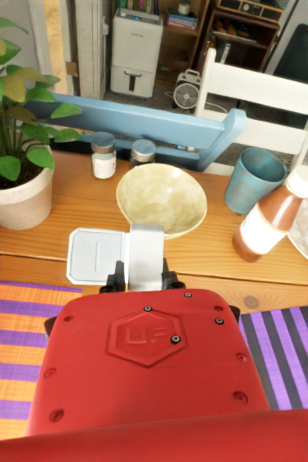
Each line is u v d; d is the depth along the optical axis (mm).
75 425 85
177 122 381
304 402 315
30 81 653
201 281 385
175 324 132
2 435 249
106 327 130
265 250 379
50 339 127
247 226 383
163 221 424
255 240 374
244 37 1724
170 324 133
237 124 356
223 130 390
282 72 2034
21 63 588
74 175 454
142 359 110
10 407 263
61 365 109
